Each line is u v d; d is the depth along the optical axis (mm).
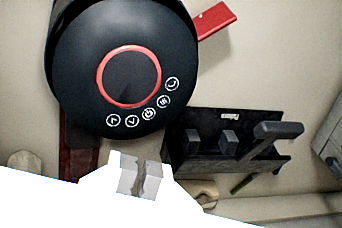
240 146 799
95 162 725
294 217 998
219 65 675
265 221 962
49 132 659
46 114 632
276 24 653
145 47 311
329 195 1116
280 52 699
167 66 331
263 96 765
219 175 902
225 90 721
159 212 107
